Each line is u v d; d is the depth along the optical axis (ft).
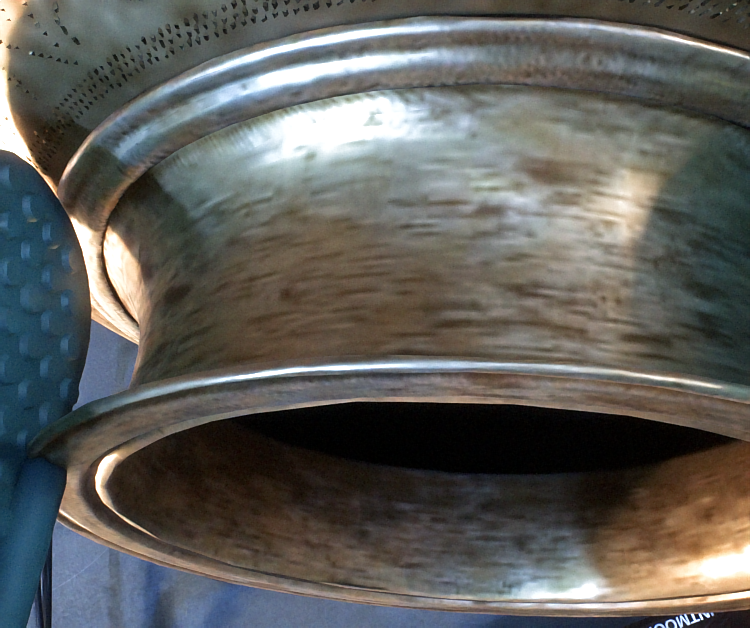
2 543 0.334
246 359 0.314
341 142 0.324
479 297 0.301
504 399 0.284
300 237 0.328
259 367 0.276
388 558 0.523
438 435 0.555
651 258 0.313
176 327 0.351
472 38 0.299
